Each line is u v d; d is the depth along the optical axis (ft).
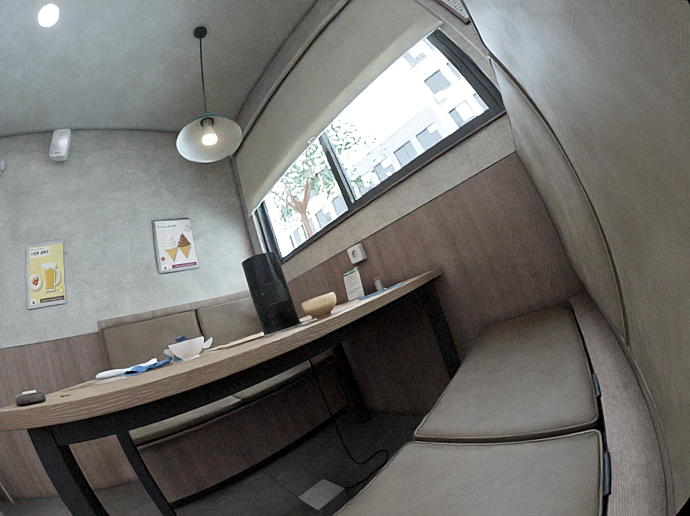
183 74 4.760
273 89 5.301
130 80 4.025
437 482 0.783
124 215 4.740
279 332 1.802
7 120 2.029
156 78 4.431
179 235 5.580
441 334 2.921
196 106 5.984
